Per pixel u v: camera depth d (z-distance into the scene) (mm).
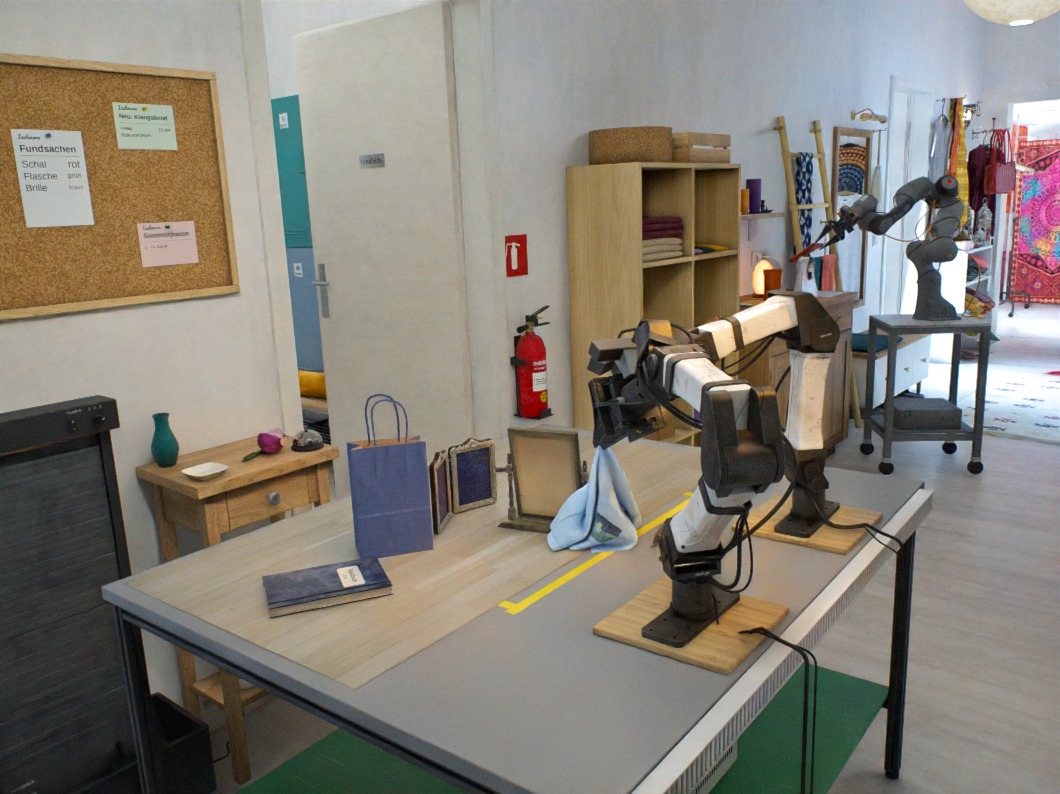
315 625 1396
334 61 3417
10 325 1930
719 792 1754
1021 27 7447
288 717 2476
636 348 1475
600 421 1488
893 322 4263
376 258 3484
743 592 1455
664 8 3754
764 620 1332
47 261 1963
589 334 3408
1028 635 2759
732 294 3832
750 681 1194
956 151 7046
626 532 1638
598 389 1463
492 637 1338
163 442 2131
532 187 3224
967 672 2564
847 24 5275
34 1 1894
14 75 1870
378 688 1209
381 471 1631
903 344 5482
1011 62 7544
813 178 5145
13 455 1897
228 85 2261
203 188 2228
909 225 6892
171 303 2210
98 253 2046
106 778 1935
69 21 1952
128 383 2148
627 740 1070
